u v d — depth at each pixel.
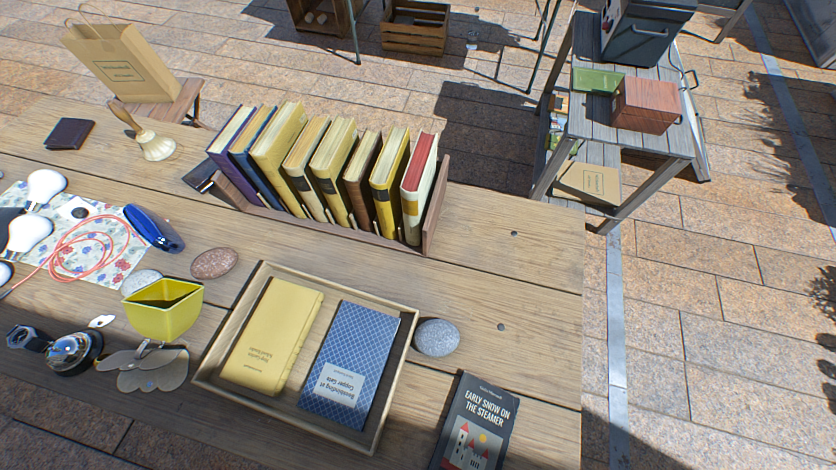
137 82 1.288
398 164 0.572
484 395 0.563
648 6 1.082
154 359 0.560
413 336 0.607
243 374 0.557
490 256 0.704
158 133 0.885
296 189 0.665
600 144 1.638
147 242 0.722
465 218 0.751
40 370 0.596
